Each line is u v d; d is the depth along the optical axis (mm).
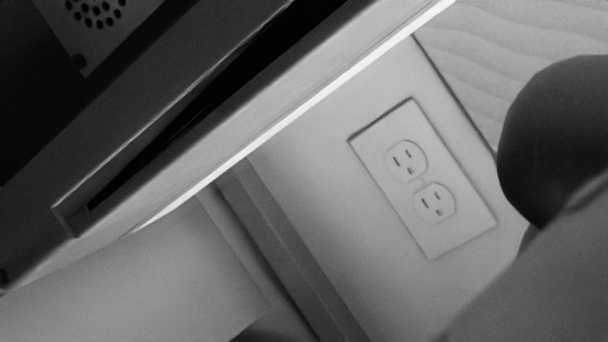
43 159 367
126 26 366
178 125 330
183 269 837
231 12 299
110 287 779
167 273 823
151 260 818
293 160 888
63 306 742
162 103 327
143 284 801
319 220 895
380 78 823
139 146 343
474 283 839
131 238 815
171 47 316
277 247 862
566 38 725
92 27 375
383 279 881
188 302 824
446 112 804
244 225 872
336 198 879
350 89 839
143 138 341
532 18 733
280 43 297
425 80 804
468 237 823
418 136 817
